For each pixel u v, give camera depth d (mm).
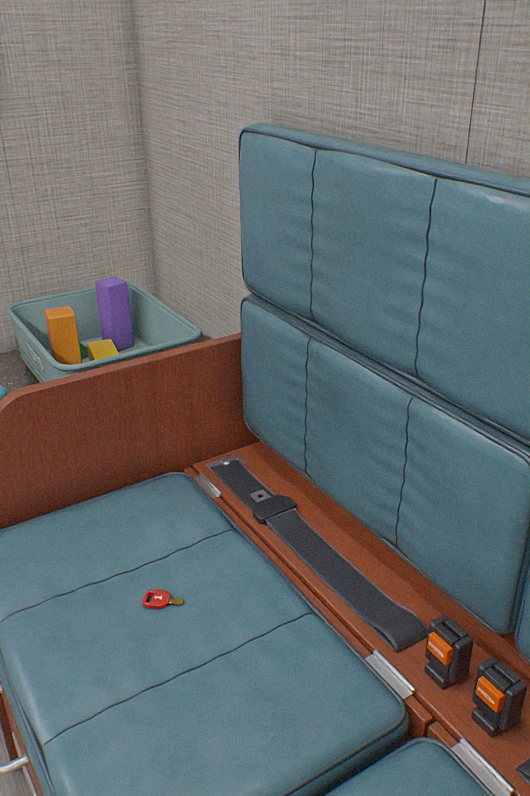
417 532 781
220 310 1170
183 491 994
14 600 817
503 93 608
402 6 677
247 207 912
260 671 721
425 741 662
